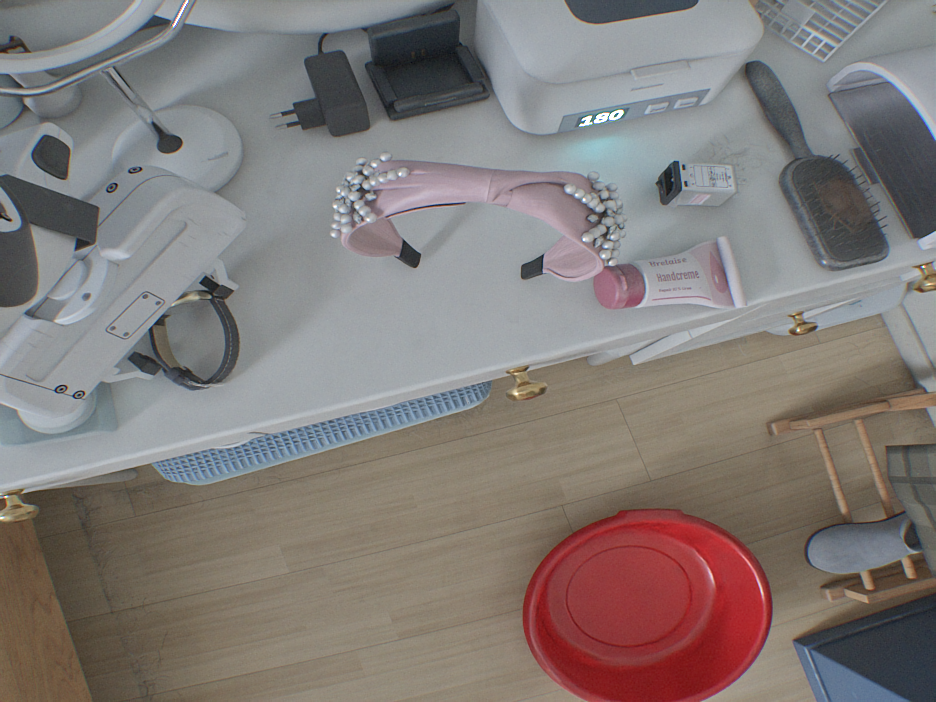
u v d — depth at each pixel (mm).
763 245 516
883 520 1112
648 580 1186
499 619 1173
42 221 311
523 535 1203
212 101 534
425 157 526
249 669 1148
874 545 1054
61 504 1199
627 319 502
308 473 1220
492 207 518
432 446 1233
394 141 528
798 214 512
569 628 1169
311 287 504
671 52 438
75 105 529
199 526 1197
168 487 1210
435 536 1201
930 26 561
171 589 1173
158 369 473
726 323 674
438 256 510
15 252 224
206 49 544
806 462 1235
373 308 501
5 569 886
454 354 495
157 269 403
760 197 524
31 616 897
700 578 1189
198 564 1183
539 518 1210
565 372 1263
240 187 519
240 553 1189
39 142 337
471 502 1214
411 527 1204
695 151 531
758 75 533
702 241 516
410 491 1216
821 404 1258
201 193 383
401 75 527
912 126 537
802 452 1239
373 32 481
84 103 533
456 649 1161
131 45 544
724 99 541
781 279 511
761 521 1213
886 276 701
